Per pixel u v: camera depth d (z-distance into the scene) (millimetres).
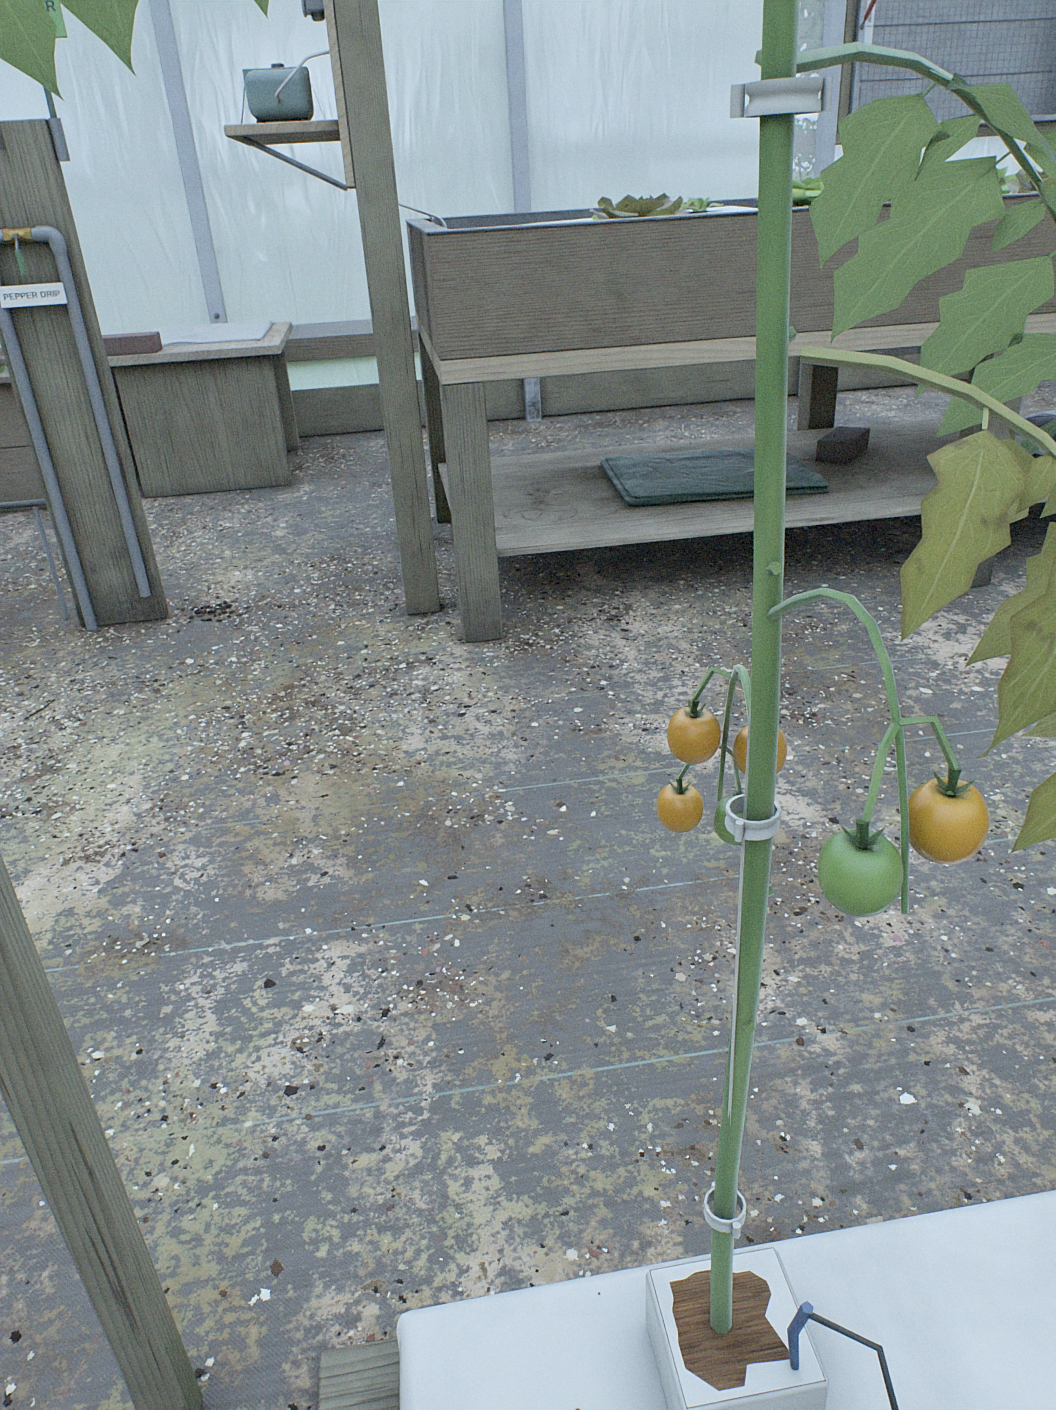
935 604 351
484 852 1503
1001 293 564
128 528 2284
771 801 475
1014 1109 1051
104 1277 703
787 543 2675
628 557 2642
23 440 3270
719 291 1939
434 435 2880
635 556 2646
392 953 1317
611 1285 776
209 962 1320
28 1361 874
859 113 444
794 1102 1073
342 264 3890
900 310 2009
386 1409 788
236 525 3092
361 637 2260
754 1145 1029
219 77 3555
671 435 3856
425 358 2780
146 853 1552
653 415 4196
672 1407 674
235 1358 867
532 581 2521
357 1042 1182
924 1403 691
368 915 1388
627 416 4205
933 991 1206
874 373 4409
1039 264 541
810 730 1780
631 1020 1190
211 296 3814
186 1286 927
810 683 1942
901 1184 981
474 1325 754
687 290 1929
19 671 2192
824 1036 1153
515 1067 1136
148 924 1395
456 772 1716
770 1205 968
